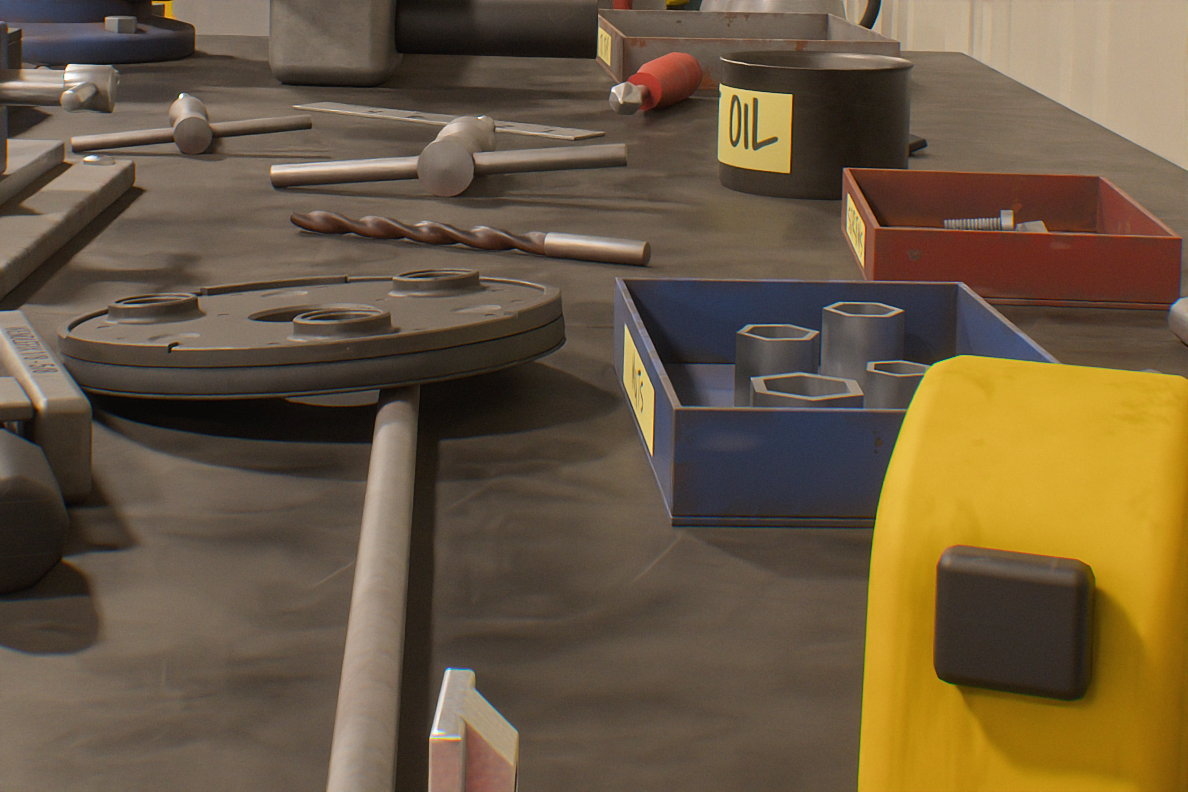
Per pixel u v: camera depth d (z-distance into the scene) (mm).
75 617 417
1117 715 282
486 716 210
